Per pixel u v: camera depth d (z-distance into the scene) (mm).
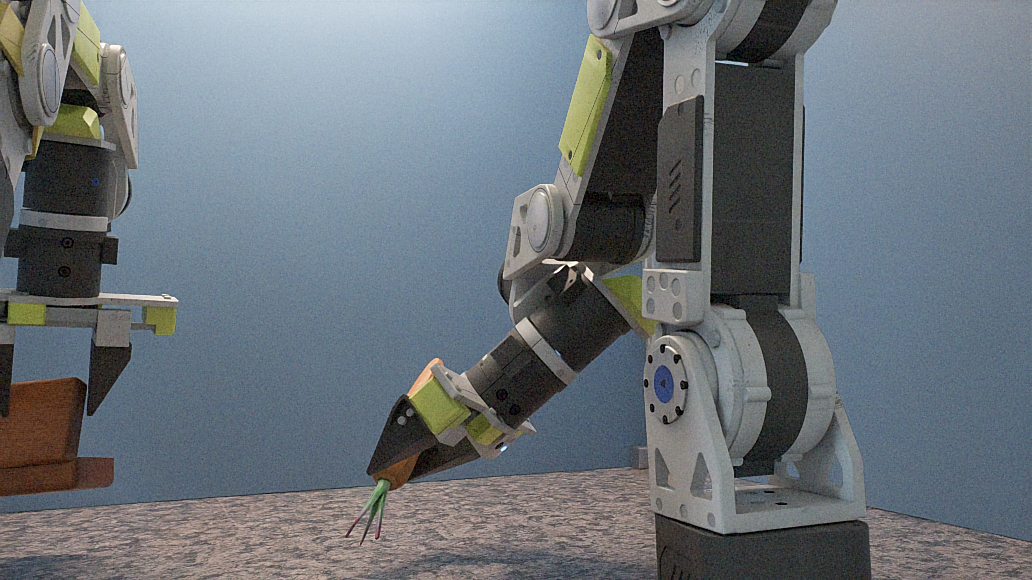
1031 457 601
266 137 970
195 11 958
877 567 543
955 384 665
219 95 957
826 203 811
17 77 405
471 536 674
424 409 512
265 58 979
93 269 599
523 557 597
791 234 399
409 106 1031
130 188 687
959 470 661
